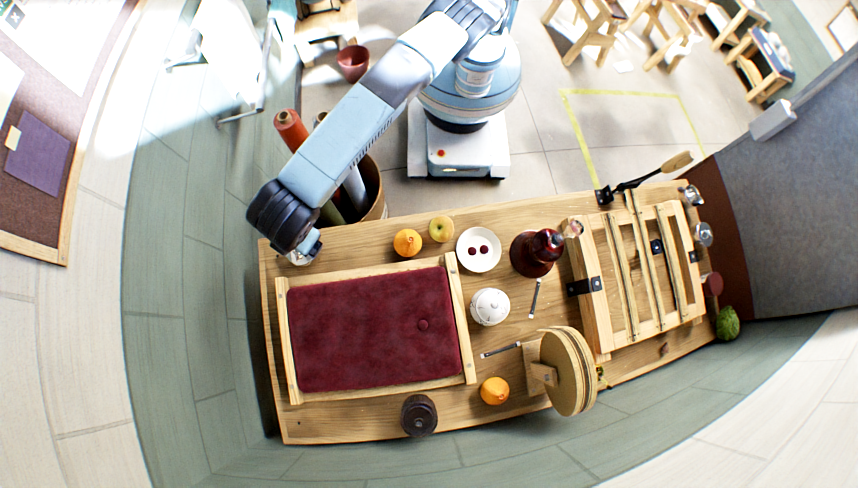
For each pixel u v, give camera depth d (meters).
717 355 0.697
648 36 2.195
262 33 1.296
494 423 0.801
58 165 0.298
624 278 0.795
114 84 0.429
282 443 0.797
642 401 0.637
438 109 1.358
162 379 0.504
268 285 0.866
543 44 2.096
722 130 1.980
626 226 0.915
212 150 0.866
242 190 1.063
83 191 0.367
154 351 0.505
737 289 0.880
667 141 1.915
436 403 0.793
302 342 0.767
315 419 0.776
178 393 0.541
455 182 1.804
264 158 1.299
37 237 0.254
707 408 0.447
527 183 1.808
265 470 0.598
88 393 0.301
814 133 0.443
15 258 0.209
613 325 0.841
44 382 0.217
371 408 0.788
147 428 0.410
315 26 1.748
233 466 0.602
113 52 0.395
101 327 0.375
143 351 0.472
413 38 0.426
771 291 0.702
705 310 0.769
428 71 0.439
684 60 2.168
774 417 0.271
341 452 0.725
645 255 0.816
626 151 1.879
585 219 0.837
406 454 0.682
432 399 0.796
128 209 0.493
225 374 0.755
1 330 0.161
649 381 0.752
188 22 0.679
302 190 0.416
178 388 0.547
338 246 0.895
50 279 0.277
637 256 0.891
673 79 2.085
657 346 0.820
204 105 0.816
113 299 0.420
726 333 0.748
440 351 0.764
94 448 0.265
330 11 1.763
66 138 0.313
